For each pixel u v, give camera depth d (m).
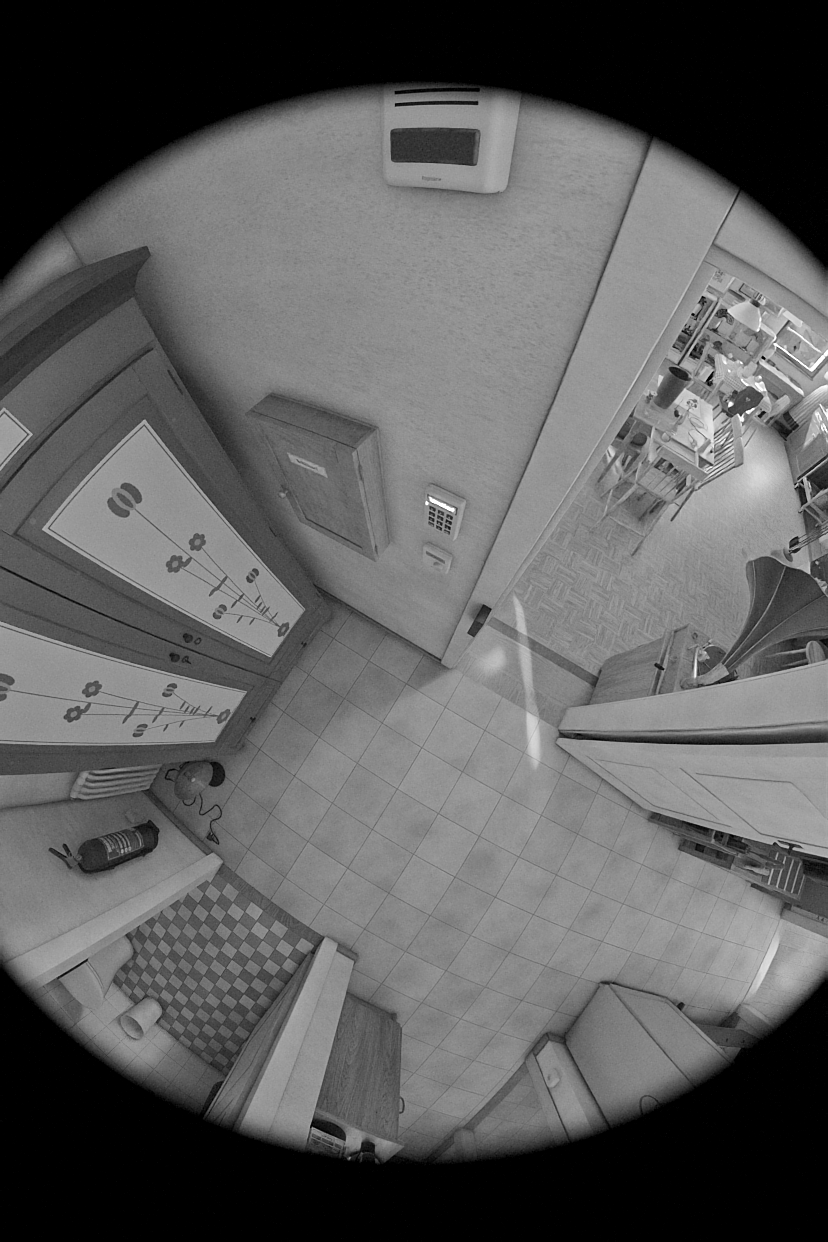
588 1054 0.962
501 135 0.109
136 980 1.199
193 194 0.222
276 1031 0.809
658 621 2.154
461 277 0.262
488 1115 0.951
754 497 2.706
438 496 0.614
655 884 1.543
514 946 1.451
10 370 0.238
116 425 0.463
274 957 1.389
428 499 0.638
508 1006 1.300
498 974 1.386
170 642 0.907
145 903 0.944
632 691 1.465
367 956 1.426
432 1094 1.039
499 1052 1.169
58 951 0.492
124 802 1.424
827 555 1.984
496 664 2.032
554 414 0.353
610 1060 0.843
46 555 0.446
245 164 0.182
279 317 0.409
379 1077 0.815
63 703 0.598
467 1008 1.303
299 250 0.289
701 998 1.182
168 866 1.252
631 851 1.630
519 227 0.191
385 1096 0.717
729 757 0.674
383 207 0.213
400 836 1.685
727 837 1.182
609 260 0.177
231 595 1.083
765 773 0.593
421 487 0.654
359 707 1.929
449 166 0.140
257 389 0.613
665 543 2.397
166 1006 1.158
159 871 1.179
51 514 0.424
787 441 3.111
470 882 1.596
